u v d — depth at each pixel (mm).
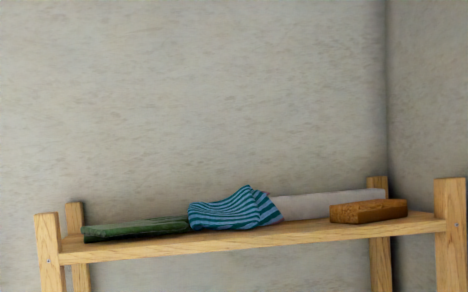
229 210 964
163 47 1069
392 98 1076
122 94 1074
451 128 879
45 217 793
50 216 794
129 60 1068
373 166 1118
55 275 803
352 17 1084
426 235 985
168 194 1100
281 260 1129
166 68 1073
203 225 926
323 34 1084
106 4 1054
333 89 1097
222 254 1120
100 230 866
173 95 1080
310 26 1081
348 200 984
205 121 1089
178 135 1089
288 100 1094
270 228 894
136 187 1095
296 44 1083
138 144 1086
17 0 1045
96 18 1056
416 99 983
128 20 1060
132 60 1068
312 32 1082
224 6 1067
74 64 1063
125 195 1096
